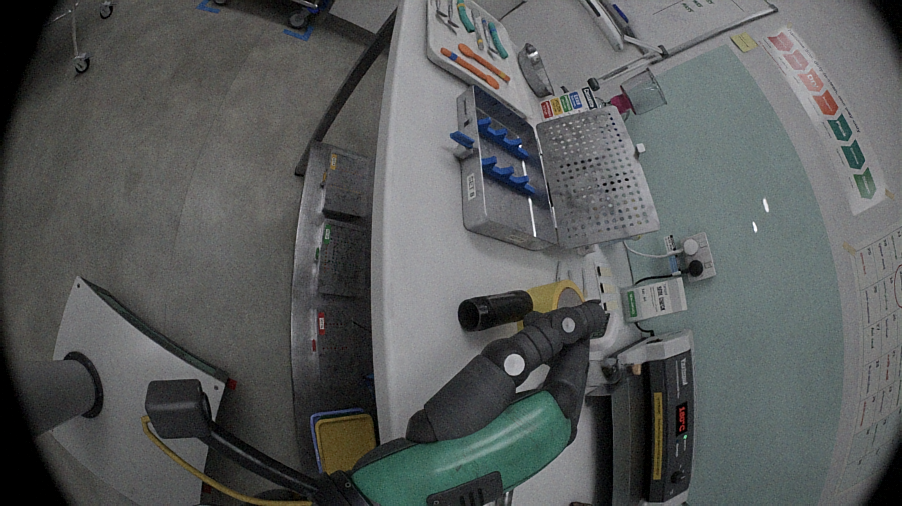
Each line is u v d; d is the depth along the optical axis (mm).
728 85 541
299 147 1068
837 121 261
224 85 841
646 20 737
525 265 372
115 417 211
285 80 1069
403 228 256
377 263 243
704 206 608
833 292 289
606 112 399
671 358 446
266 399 729
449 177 318
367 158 994
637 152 357
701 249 583
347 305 801
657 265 693
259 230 882
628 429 384
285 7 1113
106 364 243
